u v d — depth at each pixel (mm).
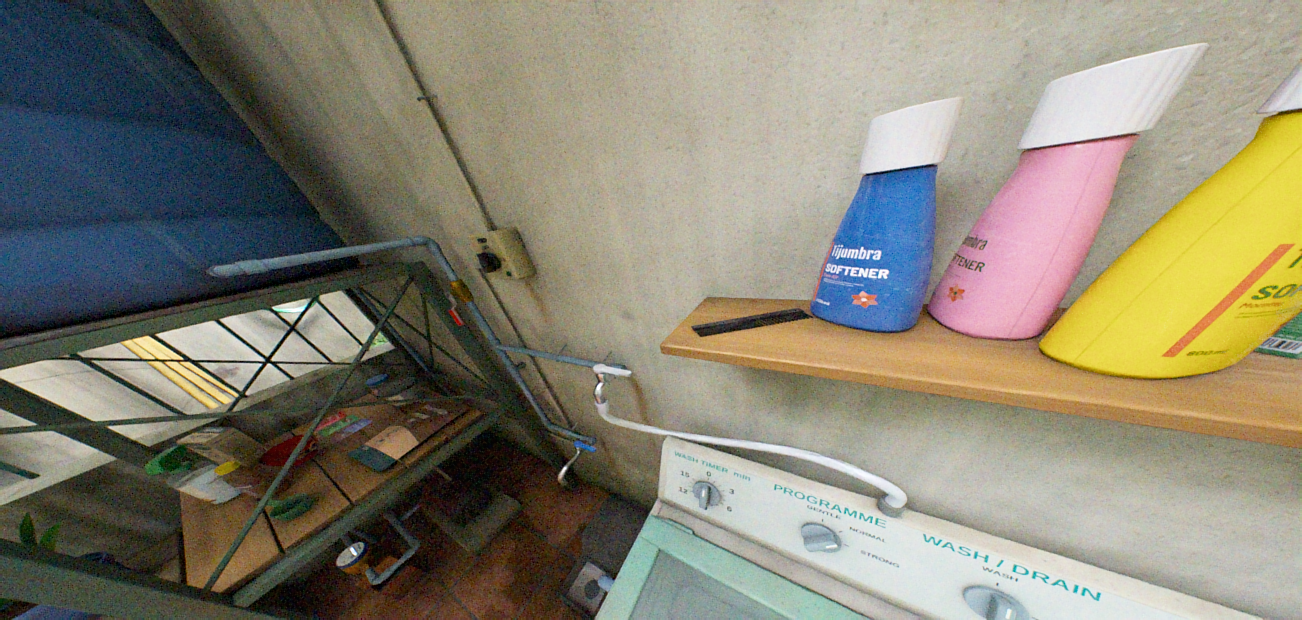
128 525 817
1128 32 172
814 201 294
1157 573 363
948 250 269
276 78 588
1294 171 120
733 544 488
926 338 240
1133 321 159
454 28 357
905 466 445
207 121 509
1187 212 142
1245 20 156
